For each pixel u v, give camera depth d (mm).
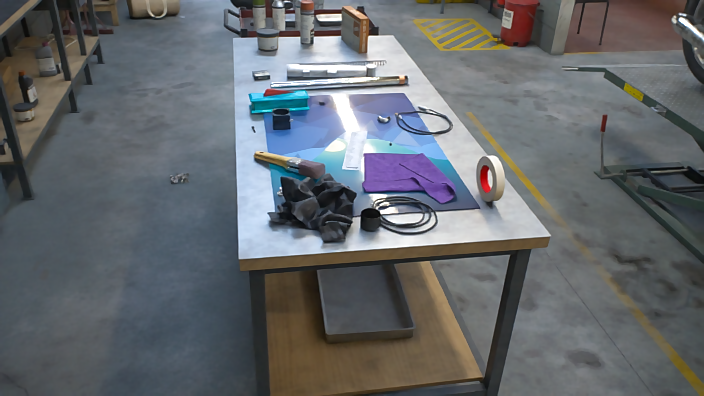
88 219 3100
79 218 3105
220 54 5408
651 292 2753
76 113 4213
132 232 3015
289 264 1483
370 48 2893
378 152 1947
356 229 1573
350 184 1765
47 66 4133
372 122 2147
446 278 2788
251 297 1567
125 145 3823
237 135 2028
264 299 1578
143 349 2348
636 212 3343
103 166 3580
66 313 2505
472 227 1600
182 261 2829
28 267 2753
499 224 1617
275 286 2298
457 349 2049
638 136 4207
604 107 4644
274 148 1946
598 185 3590
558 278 2817
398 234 1560
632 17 7046
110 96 4494
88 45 4773
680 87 3279
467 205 1687
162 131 4015
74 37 4935
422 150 1971
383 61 2666
